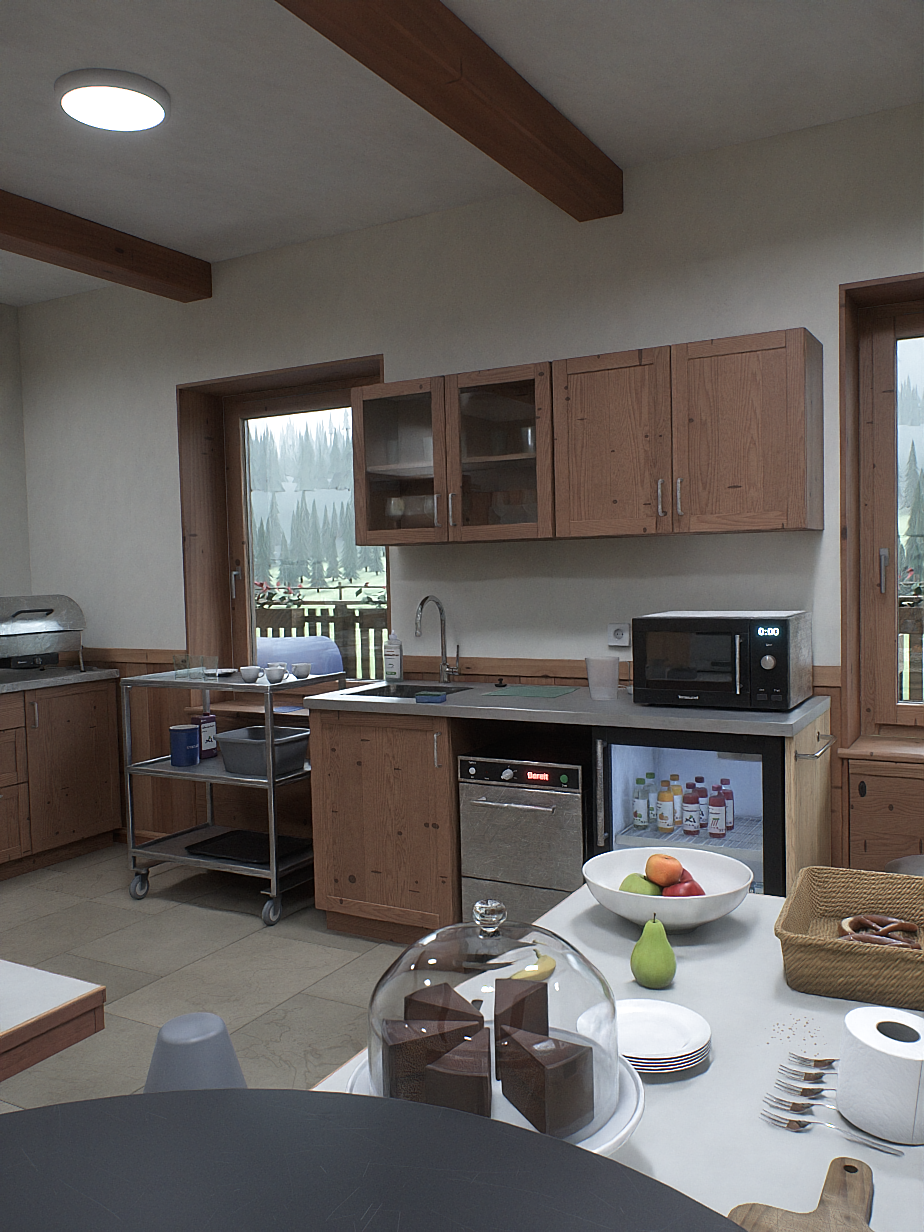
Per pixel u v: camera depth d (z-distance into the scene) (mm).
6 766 4528
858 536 3618
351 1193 472
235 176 3662
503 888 3428
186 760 4299
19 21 2604
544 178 3336
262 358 4561
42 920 4042
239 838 4434
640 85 3042
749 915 1791
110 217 4049
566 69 2932
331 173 3657
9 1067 1415
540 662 3959
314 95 3052
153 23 2630
